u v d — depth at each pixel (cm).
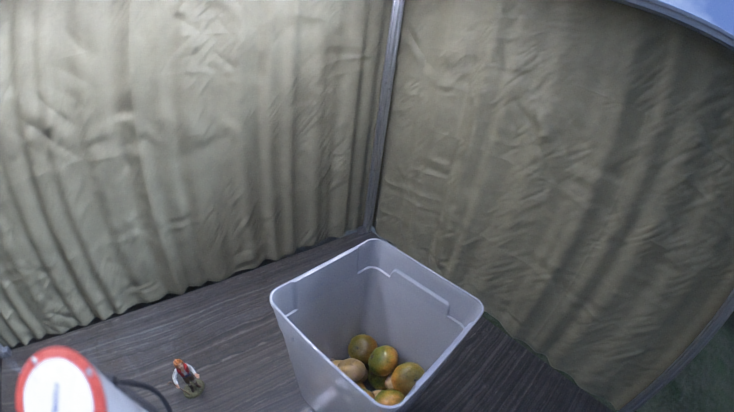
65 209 53.6
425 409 68.9
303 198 111.2
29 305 49.1
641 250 55.5
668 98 42.9
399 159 115.0
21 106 34.5
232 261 101.3
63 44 37.7
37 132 40.9
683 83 38.9
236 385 67.3
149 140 65.4
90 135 52.5
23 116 35.9
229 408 61.0
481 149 88.4
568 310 75.3
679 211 46.7
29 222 44.9
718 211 37.5
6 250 39.9
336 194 120.5
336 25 85.3
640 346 56.8
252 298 95.2
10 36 24.5
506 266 91.4
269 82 80.5
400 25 94.5
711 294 40.4
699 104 36.8
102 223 64.1
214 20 61.8
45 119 41.2
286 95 86.4
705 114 36.2
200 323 81.9
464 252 102.3
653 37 41.2
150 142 65.9
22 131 37.3
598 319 67.1
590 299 70.2
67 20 35.5
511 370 80.4
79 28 38.6
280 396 67.4
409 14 92.4
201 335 78.3
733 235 34.7
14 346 45.4
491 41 73.8
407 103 104.4
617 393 63.6
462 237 101.1
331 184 117.6
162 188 73.8
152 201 71.3
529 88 71.5
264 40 73.7
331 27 84.4
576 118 63.7
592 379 69.1
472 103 85.7
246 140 84.4
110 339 66.0
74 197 54.5
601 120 58.3
